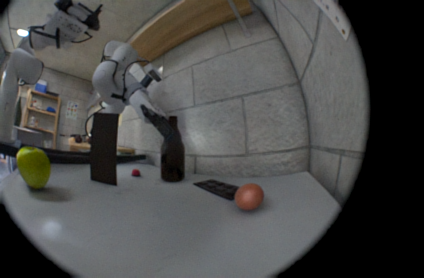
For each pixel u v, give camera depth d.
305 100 0.246
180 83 0.665
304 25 0.113
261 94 0.379
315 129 0.180
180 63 0.699
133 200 0.170
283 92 0.319
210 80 0.544
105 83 0.344
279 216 0.069
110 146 0.250
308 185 0.093
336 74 0.063
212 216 0.120
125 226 0.092
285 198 0.101
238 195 0.126
